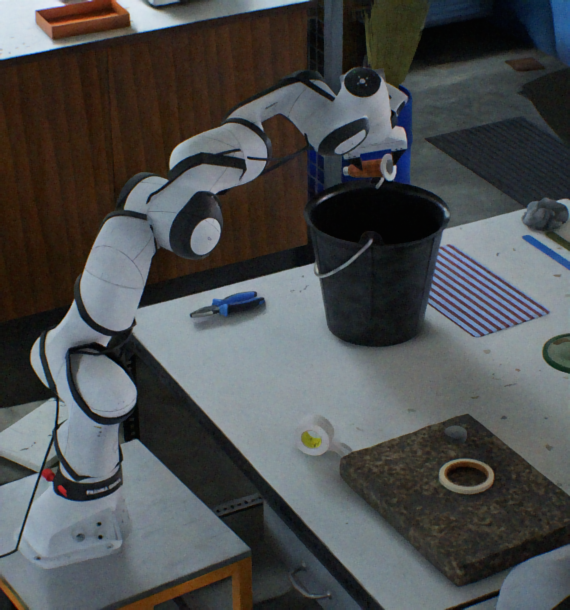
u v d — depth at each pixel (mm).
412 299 3576
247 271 5482
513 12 7367
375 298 3545
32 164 4898
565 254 3983
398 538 3042
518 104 6735
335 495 3158
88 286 2985
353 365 3559
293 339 3654
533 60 7140
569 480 3190
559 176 6135
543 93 1391
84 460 3088
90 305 2984
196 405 3445
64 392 3017
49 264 5071
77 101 4879
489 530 2984
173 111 5046
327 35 5167
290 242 5463
